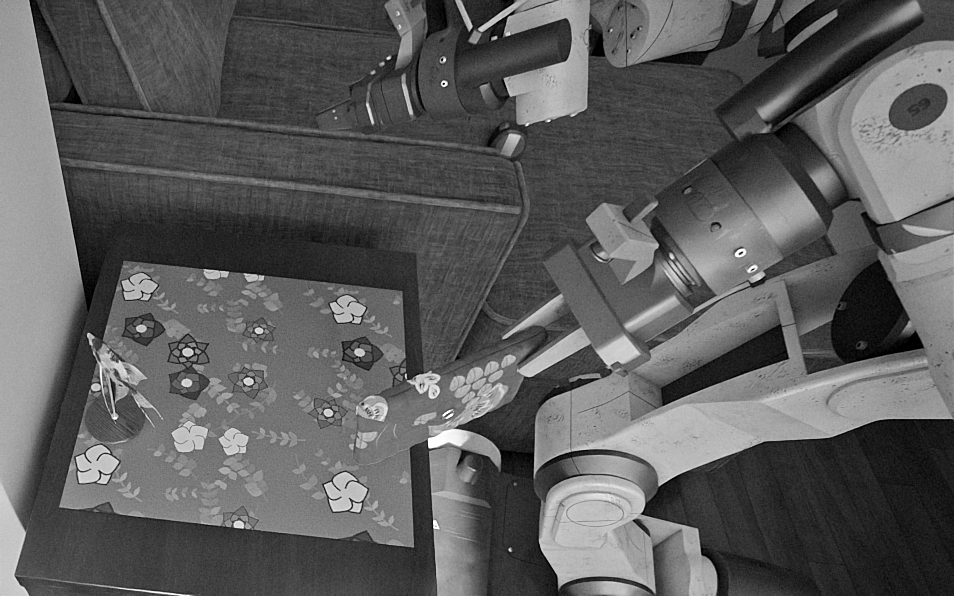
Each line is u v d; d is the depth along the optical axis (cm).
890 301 60.0
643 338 51.0
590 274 51.0
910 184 37.9
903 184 38.1
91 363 83.2
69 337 91.0
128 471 75.4
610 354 50.0
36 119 68.7
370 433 57.1
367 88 73.8
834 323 66.8
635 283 48.7
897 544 150.7
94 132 102.2
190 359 84.0
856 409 61.7
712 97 151.3
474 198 98.9
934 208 37.5
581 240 123.2
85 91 104.4
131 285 90.1
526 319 55.8
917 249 39.2
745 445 74.1
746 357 72.8
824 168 41.2
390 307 90.3
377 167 100.9
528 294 117.5
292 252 95.1
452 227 101.3
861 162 38.7
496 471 133.7
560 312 55.7
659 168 134.5
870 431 166.9
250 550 71.3
